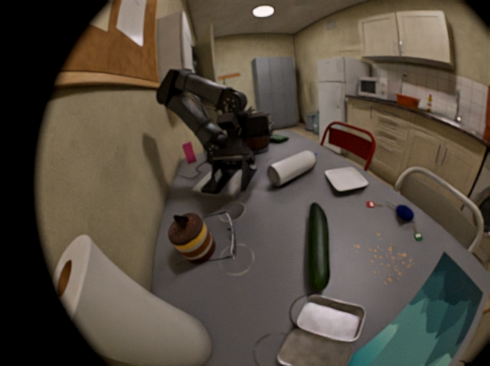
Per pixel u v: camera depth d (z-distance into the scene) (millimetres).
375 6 927
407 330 119
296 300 210
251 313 192
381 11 923
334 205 391
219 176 391
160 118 507
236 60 2762
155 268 240
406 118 1138
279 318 185
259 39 2653
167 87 306
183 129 917
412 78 1197
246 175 378
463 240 249
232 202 430
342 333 151
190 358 82
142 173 325
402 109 1134
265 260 279
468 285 116
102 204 140
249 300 212
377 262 245
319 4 1320
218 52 2473
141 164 325
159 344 57
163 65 436
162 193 441
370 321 157
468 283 119
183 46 433
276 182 464
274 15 1730
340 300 200
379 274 224
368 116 1584
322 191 442
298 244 306
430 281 172
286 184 484
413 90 1269
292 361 121
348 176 479
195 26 1430
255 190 470
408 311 146
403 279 200
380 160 1642
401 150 1318
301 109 3973
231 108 352
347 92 1772
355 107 1712
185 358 75
